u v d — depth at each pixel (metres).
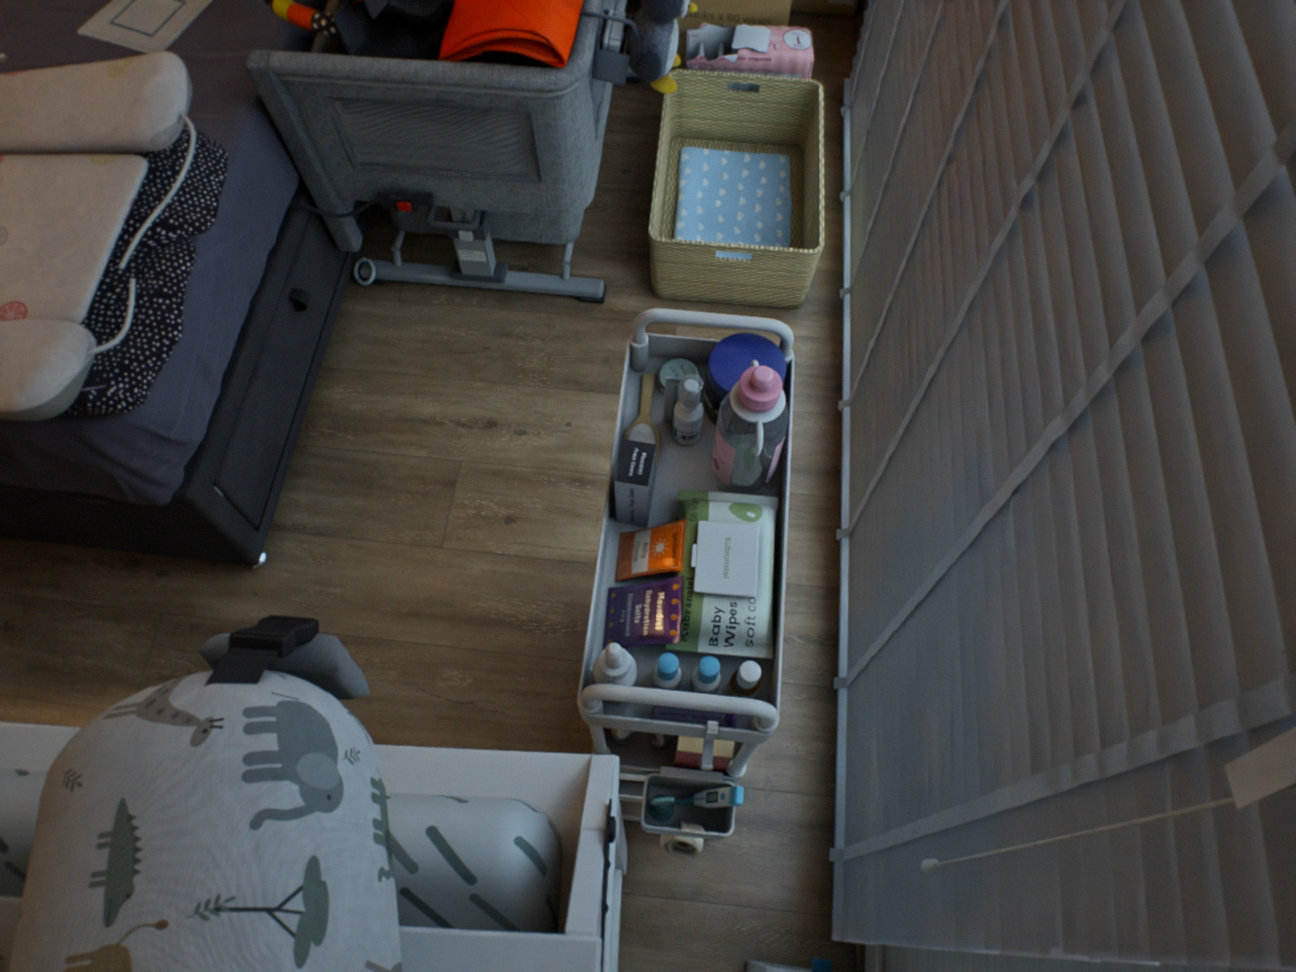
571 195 1.676
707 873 1.493
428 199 1.691
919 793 1.081
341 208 1.757
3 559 1.724
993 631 0.898
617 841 0.894
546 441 1.851
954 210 1.195
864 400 1.681
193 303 1.373
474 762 0.709
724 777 0.976
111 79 1.248
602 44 1.505
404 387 1.905
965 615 0.994
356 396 1.894
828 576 1.728
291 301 1.716
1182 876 0.522
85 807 0.391
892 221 1.587
